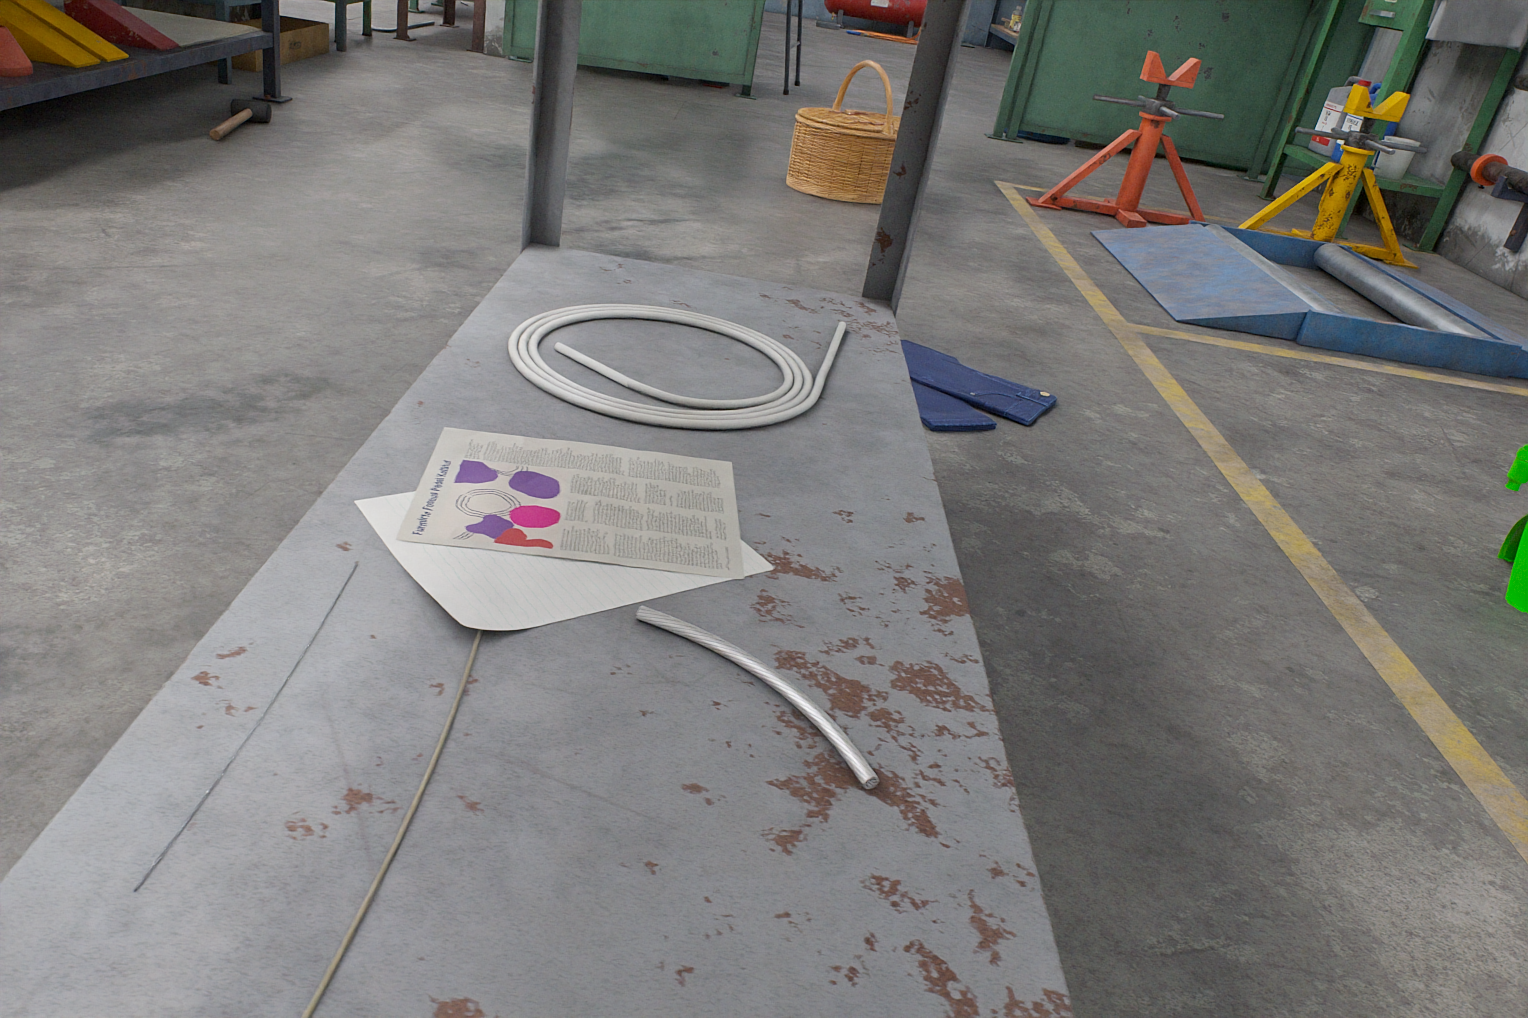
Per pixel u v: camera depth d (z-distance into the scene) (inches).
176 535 50.17
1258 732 48.68
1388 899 40.61
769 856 25.28
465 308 81.56
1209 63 189.46
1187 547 63.78
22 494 51.34
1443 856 43.16
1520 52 146.12
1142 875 39.88
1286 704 50.95
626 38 187.18
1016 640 52.45
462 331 51.33
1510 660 57.56
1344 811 44.72
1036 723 46.95
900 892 24.89
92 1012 19.70
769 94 205.15
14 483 52.07
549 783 26.33
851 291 99.69
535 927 22.65
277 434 60.08
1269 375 95.41
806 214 123.84
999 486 67.45
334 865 23.31
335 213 98.18
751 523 39.03
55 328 68.13
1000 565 58.70
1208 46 188.31
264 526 51.86
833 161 142.55
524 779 26.33
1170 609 57.16
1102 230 136.59
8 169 95.88
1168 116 141.21
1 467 53.14
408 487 37.82
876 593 36.07
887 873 25.34
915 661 32.97
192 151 109.97
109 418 58.98
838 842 25.98
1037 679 49.84
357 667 29.07
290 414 62.40
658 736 28.37
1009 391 81.41
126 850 22.89
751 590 35.15
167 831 23.47
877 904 24.48
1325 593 61.17
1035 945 24.10
